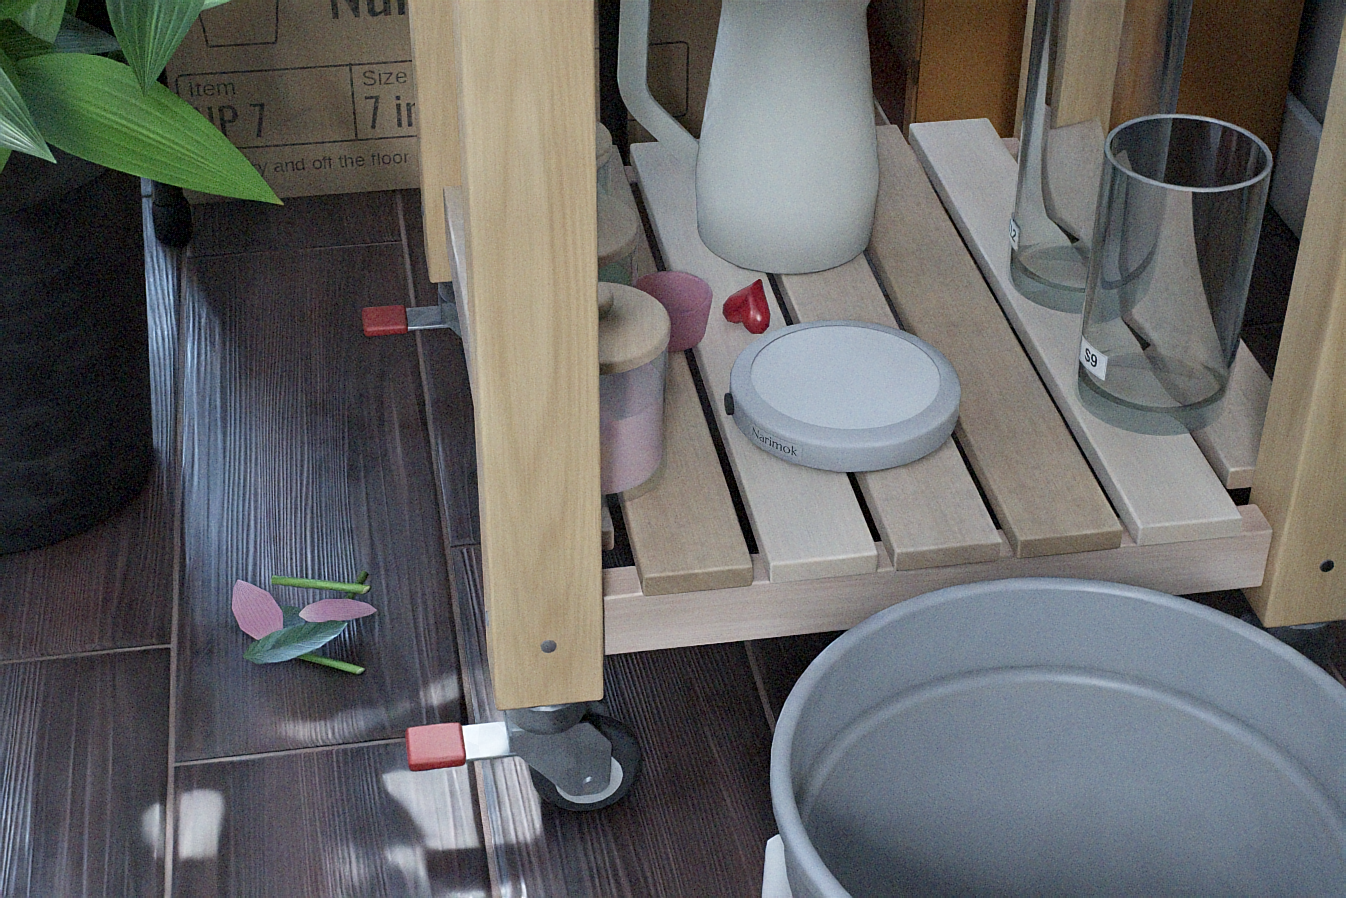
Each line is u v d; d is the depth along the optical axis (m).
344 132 1.693
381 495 1.394
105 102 1.115
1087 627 0.957
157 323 1.563
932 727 0.968
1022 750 0.987
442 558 1.342
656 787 1.178
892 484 1.126
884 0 1.835
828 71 1.235
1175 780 0.971
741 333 1.245
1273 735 0.931
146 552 1.344
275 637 1.253
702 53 1.707
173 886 1.118
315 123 1.685
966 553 1.088
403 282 1.611
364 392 1.491
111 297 1.289
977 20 1.578
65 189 1.207
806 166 1.257
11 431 1.284
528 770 1.188
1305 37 1.649
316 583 1.282
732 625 1.095
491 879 1.125
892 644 0.937
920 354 1.185
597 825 1.154
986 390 1.198
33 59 1.121
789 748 0.863
